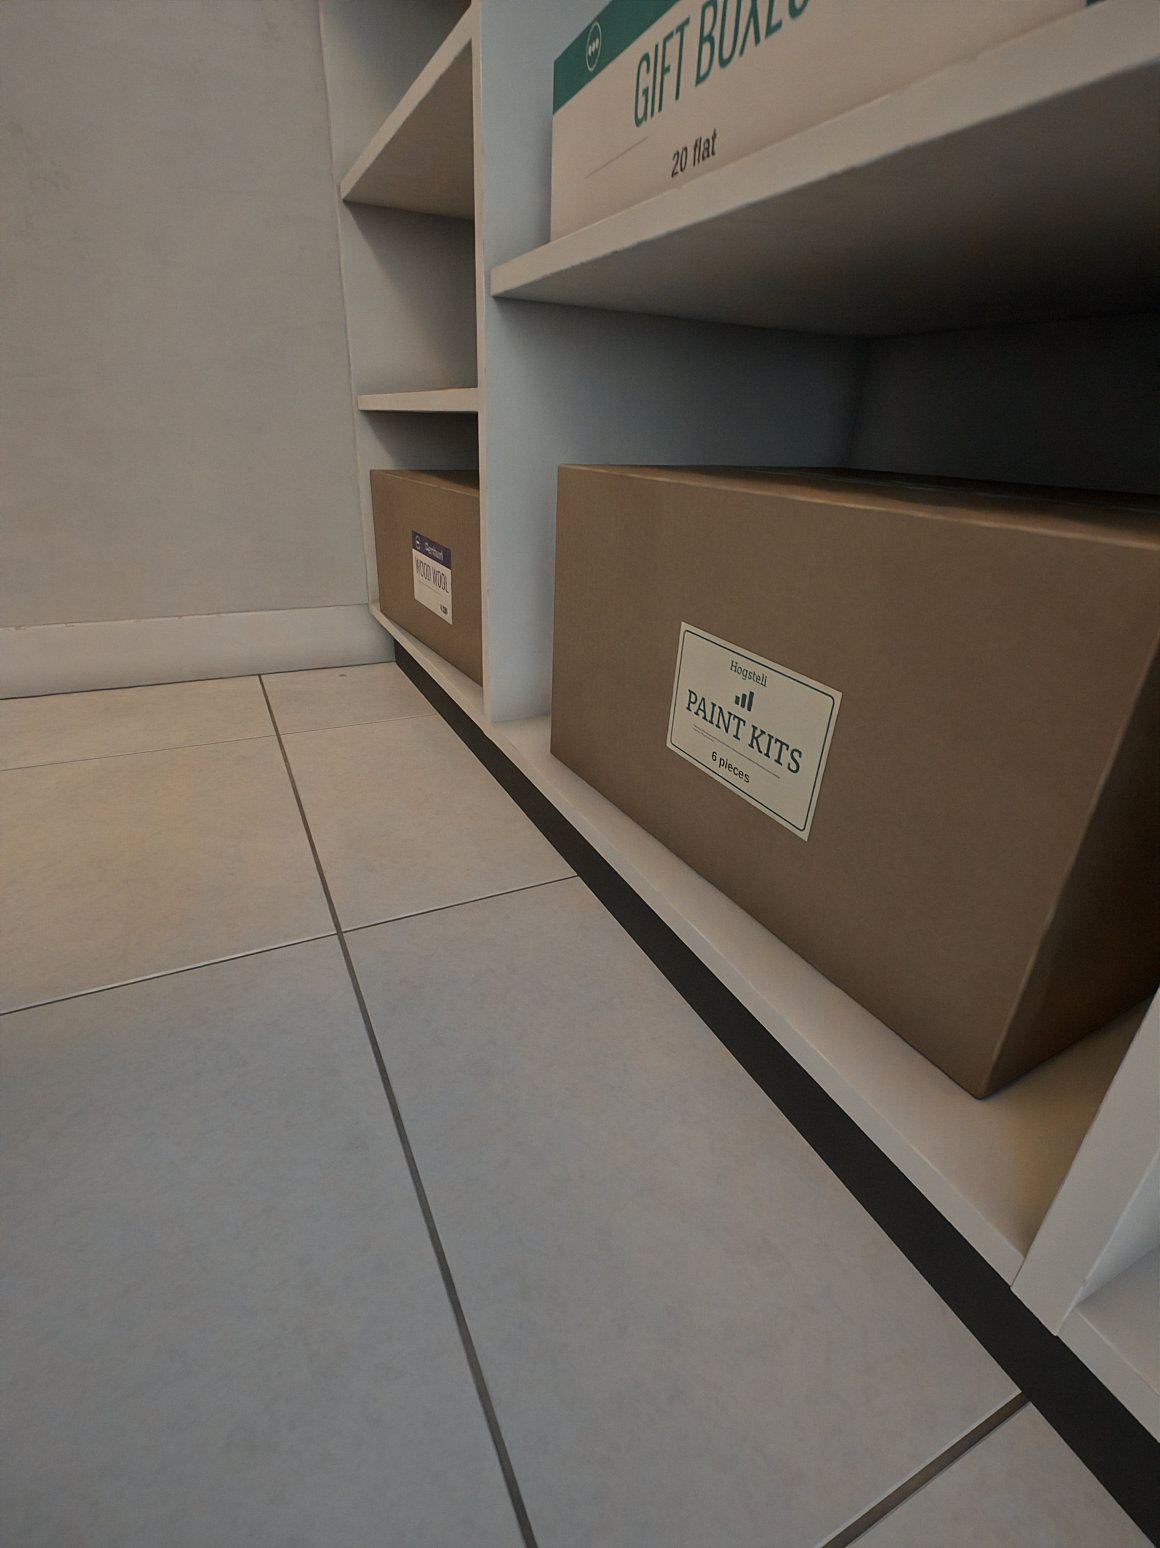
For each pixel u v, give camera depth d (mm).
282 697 1067
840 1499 286
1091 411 566
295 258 970
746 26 314
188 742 911
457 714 946
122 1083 450
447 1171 405
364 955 565
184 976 536
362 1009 515
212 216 917
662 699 486
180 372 966
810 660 367
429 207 951
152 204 888
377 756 895
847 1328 341
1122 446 551
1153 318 521
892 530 314
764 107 310
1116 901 311
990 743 292
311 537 1116
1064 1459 300
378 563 1064
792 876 407
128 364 939
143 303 922
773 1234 380
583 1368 323
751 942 425
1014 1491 291
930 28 238
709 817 464
